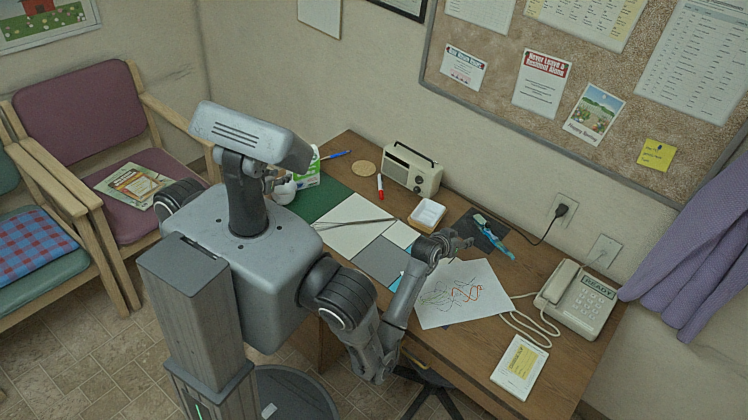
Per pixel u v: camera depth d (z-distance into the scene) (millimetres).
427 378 1632
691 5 1084
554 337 1407
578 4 1231
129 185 2081
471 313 1437
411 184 1777
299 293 952
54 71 1961
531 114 1468
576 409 2018
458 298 1470
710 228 1172
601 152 1388
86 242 1785
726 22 1059
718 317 1424
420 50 1621
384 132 1927
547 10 1286
